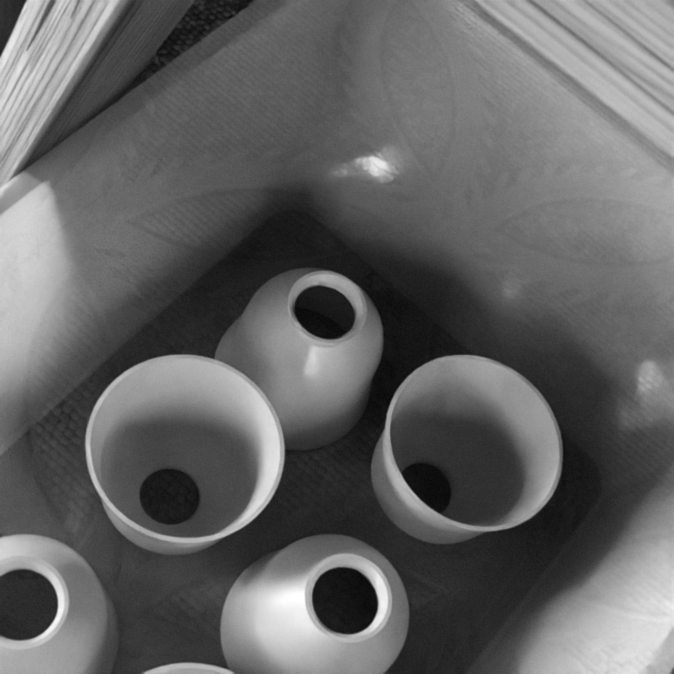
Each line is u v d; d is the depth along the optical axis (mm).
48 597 770
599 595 863
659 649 854
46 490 802
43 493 801
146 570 794
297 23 1044
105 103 604
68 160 705
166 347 872
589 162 1051
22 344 846
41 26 456
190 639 780
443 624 825
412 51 1061
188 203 933
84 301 873
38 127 524
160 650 771
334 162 984
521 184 1021
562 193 1027
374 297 934
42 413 826
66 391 838
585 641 844
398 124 1018
